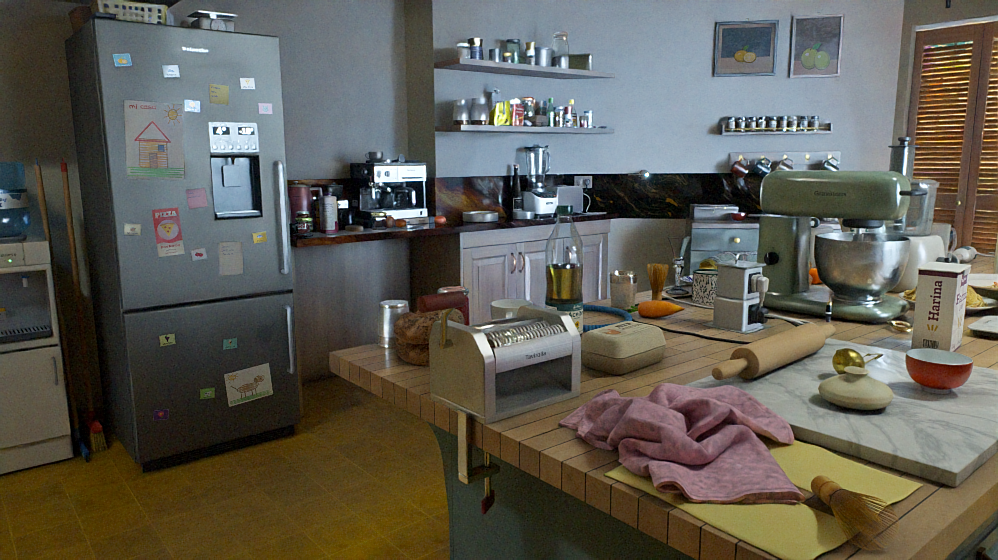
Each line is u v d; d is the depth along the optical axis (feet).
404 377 4.124
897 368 4.002
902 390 3.630
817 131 14.387
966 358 3.593
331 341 13.638
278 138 10.035
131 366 9.198
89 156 9.689
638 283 15.789
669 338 4.954
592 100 15.292
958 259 7.553
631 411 2.935
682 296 6.338
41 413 9.675
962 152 13.604
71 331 10.880
